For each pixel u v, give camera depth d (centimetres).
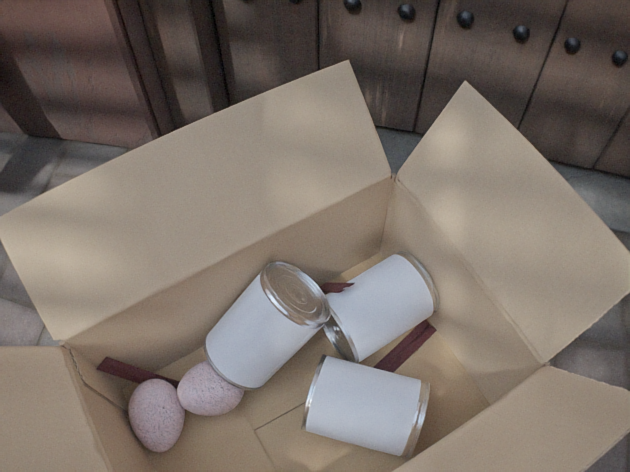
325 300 53.5
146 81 64.7
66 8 52.9
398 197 53.1
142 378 53.0
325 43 63.6
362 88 68.9
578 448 29.8
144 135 71.2
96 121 70.5
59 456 35.4
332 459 52.8
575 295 39.0
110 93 64.7
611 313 60.6
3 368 37.1
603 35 51.6
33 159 75.0
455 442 37.2
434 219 48.7
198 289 48.9
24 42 58.7
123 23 55.6
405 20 57.9
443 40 58.9
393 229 58.0
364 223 56.6
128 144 73.8
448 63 61.7
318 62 67.5
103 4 51.7
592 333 59.3
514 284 43.1
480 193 44.7
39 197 40.5
